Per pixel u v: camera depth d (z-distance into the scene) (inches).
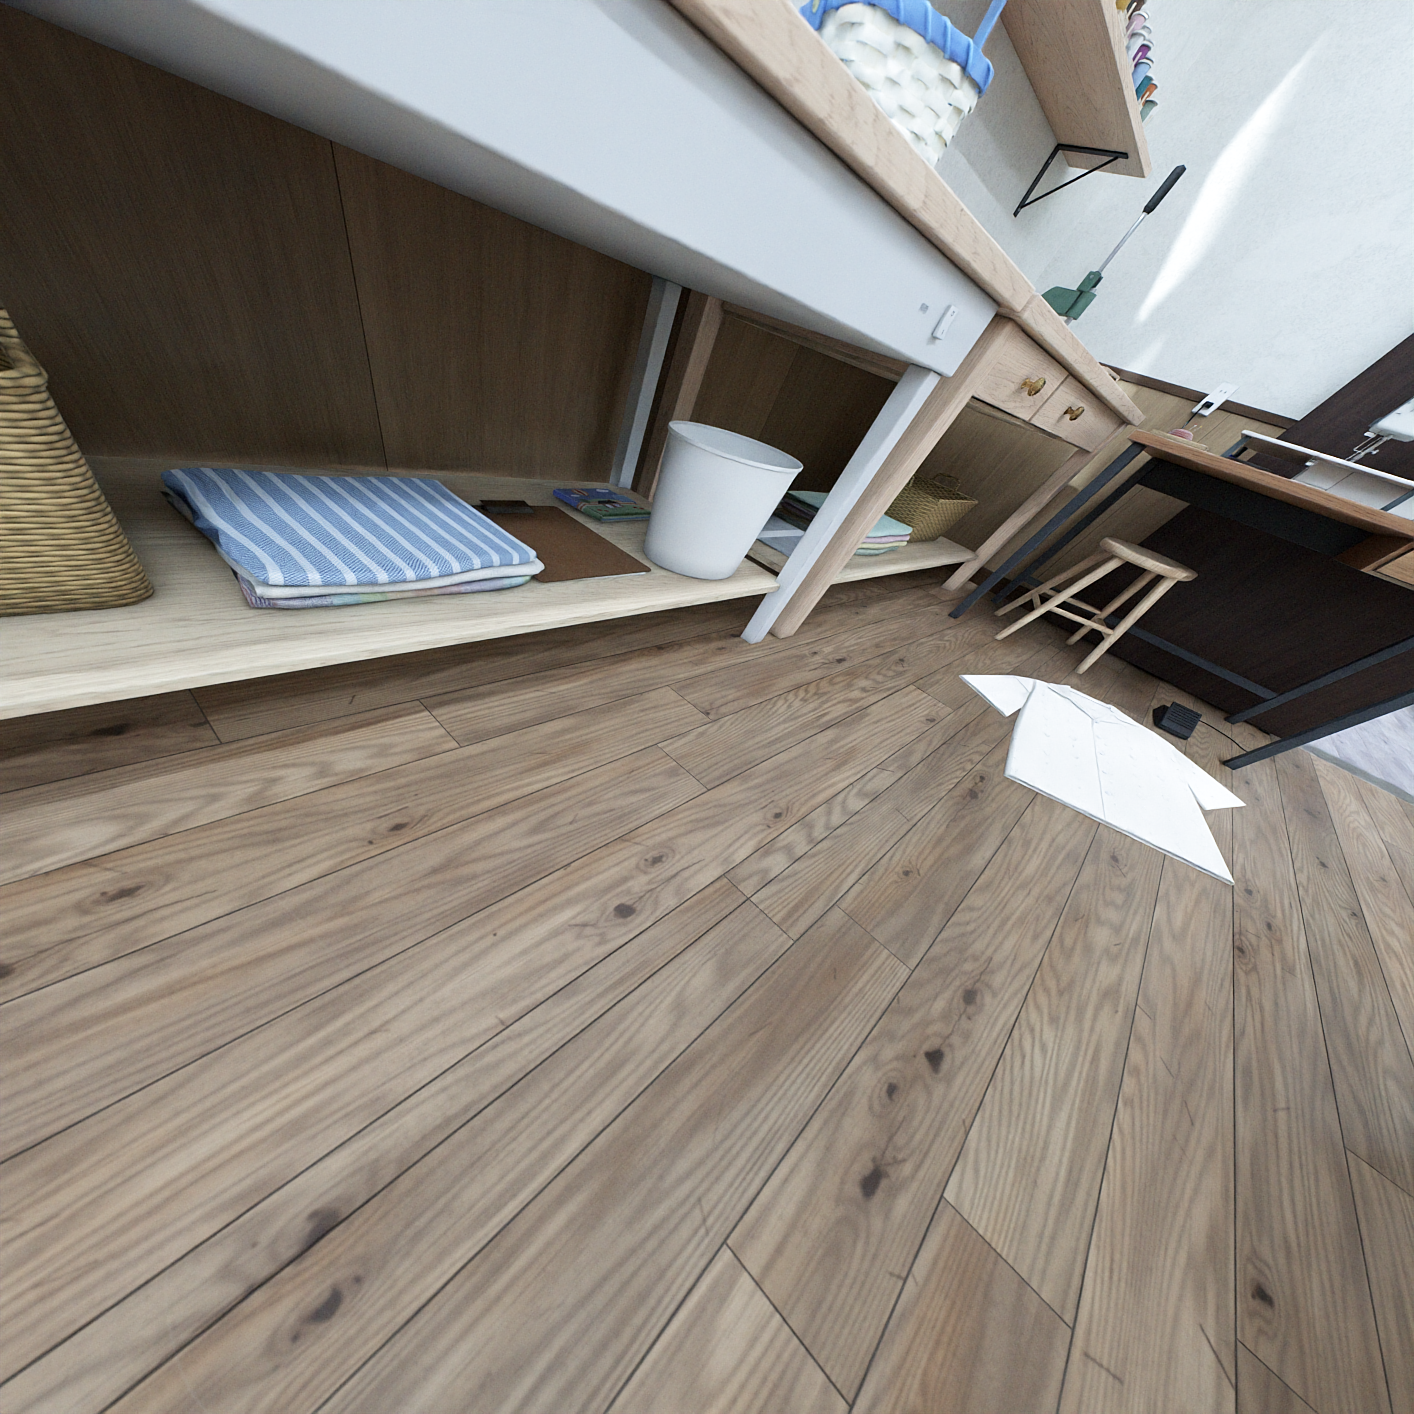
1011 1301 15.99
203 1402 10.93
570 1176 15.30
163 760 21.63
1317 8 44.59
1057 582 66.69
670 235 13.84
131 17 10.50
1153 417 62.61
